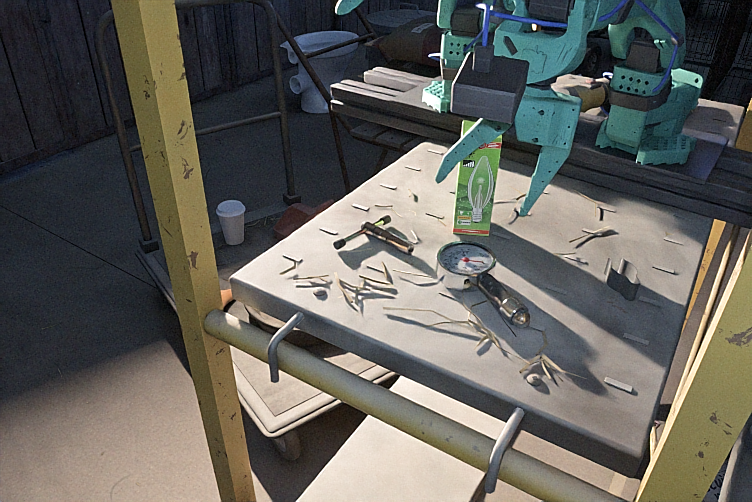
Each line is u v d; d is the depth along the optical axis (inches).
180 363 70.96
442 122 31.56
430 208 26.06
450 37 27.78
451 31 27.93
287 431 52.42
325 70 135.62
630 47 23.76
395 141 91.87
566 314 20.08
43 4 106.09
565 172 28.68
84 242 92.95
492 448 16.83
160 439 61.62
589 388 17.27
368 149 123.30
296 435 56.64
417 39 85.04
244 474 27.46
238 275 21.79
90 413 64.35
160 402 65.83
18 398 65.94
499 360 18.22
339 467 31.52
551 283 21.54
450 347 18.69
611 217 25.57
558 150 17.56
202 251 20.40
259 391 55.28
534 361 18.19
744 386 11.26
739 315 10.68
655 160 25.63
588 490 15.69
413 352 18.49
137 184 70.67
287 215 78.34
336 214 25.55
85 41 117.43
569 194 27.28
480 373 17.75
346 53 134.15
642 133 24.72
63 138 117.81
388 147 93.50
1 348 72.65
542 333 19.14
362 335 19.18
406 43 85.59
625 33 22.67
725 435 11.99
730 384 11.41
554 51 16.32
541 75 16.71
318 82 96.26
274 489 56.89
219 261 72.92
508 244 23.69
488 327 19.50
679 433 12.58
